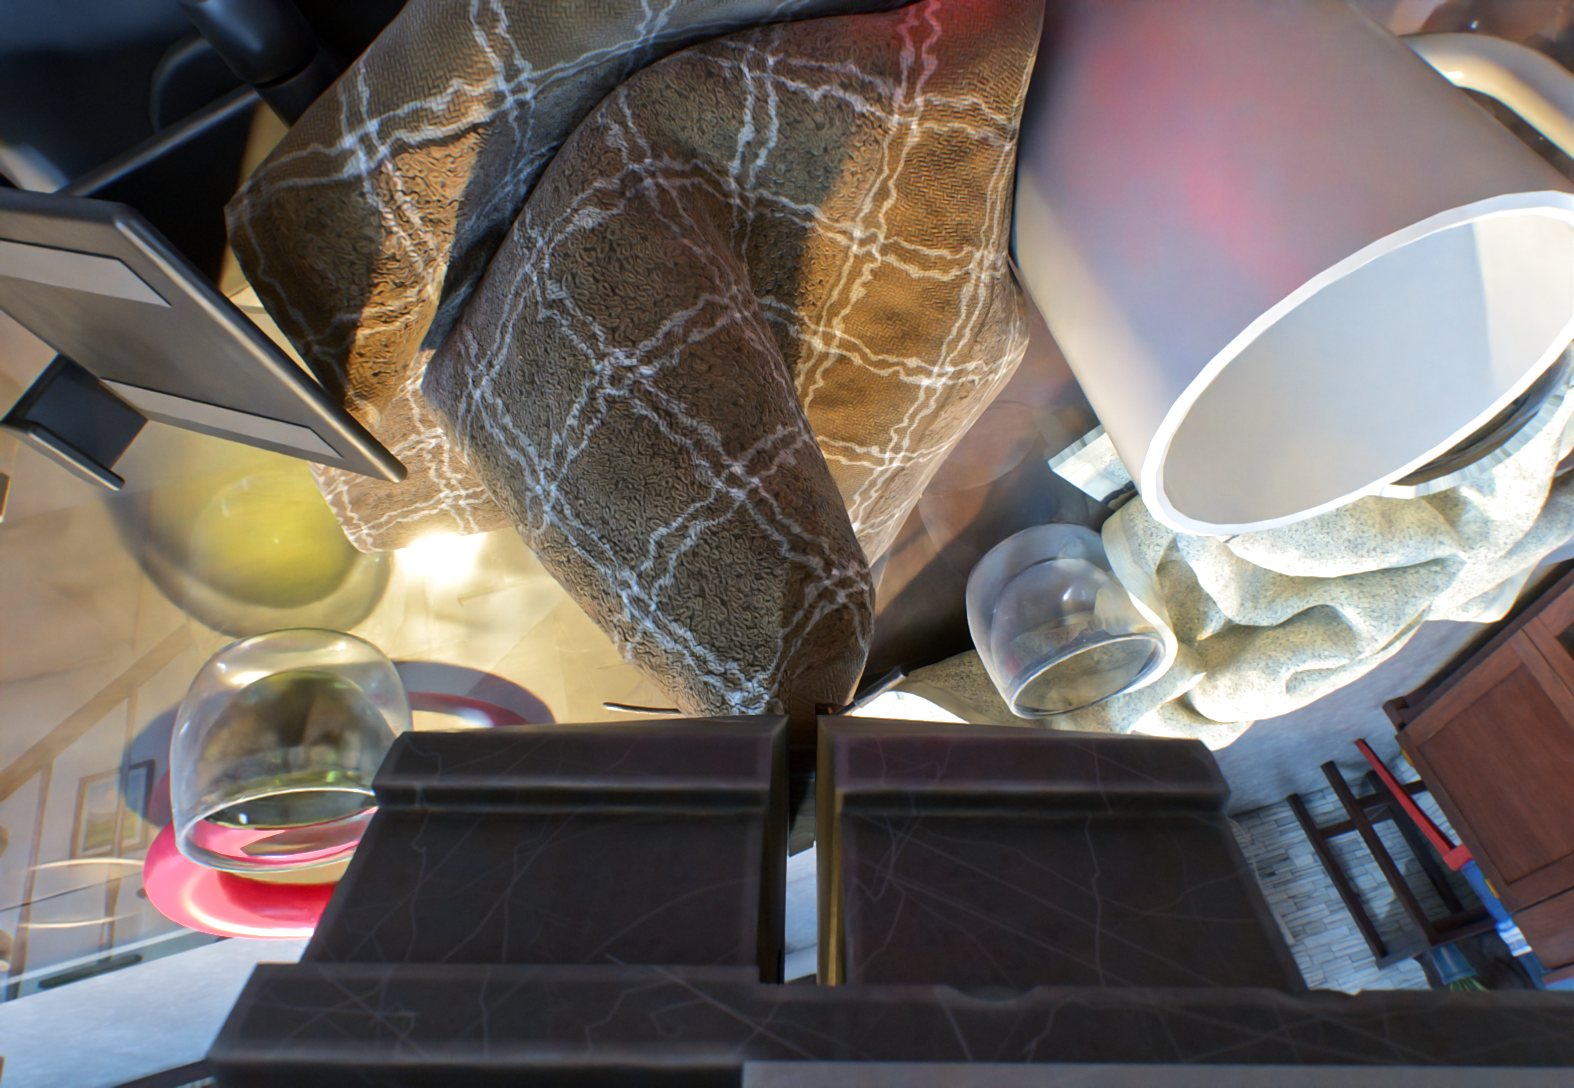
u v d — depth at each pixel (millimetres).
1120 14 186
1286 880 3602
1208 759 65
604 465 162
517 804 63
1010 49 174
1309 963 3447
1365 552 378
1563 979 2523
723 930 56
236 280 182
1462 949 3218
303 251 160
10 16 158
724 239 187
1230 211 159
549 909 57
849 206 182
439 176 160
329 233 158
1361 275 218
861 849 61
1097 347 183
